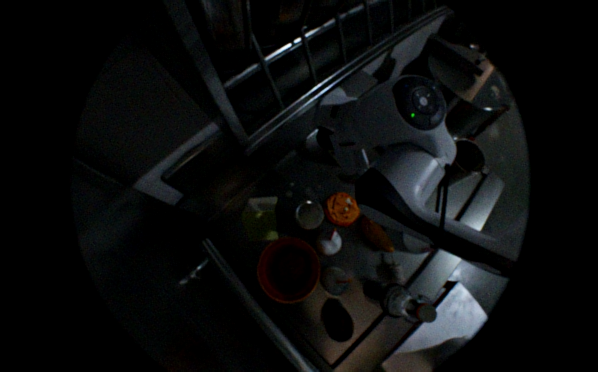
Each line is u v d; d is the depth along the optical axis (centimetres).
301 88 21.8
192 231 51.0
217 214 60.4
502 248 19.2
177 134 47.5
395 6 30.4
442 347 57.5
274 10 13.1
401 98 22.0
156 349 16.2
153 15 10.1
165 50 15.5
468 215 57.5
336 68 22.7
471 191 61.7
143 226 31.8
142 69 31.8
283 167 67.6
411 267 54.6
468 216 57.4
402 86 22.2
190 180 59.2
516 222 20.3
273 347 38.3
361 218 59.1
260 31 16.4
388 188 26.3
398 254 56.1
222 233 60.5
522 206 140.9
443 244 23.6
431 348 58.8
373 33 27.2
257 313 32.7
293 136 68.4
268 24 14.8
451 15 121.4
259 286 54.7
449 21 127.9
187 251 40.3
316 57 25.5
